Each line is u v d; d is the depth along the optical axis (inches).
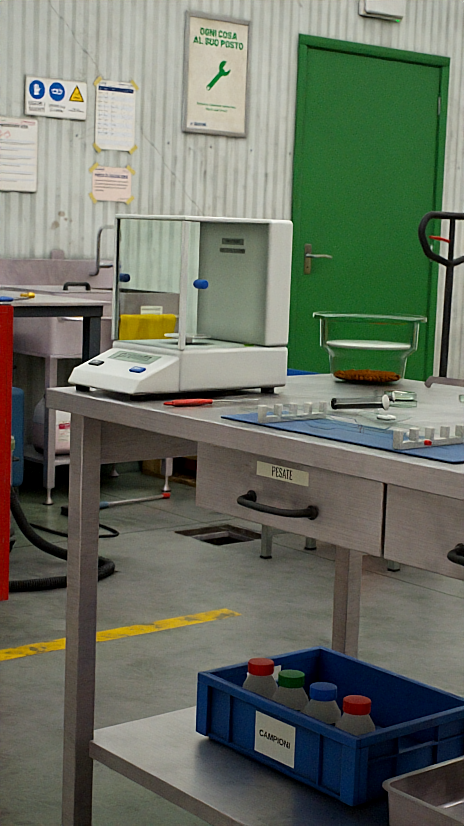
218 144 259.18
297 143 270.74
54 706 129.69
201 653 147.59
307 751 89.51
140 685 136.53
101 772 114.39
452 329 306.94
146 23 246.12
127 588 173.13
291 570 185.44
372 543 72.54
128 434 96.06
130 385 88.51
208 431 80.77
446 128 296.88
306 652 103.18
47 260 237.60
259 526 212.53
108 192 244.88
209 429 80.69
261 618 161.82
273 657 101.40
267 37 263.55
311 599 171.06
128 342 94.64
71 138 239.01
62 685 135.70
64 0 234.74
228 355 92.44
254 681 98.18
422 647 152.64
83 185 241.58
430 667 145.61
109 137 243.65
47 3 232.75
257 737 93.31
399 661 147.29
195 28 252.45
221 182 260.69
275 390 97.56
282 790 89.16
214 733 96.93
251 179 265.56
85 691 95.86
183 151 254.25
